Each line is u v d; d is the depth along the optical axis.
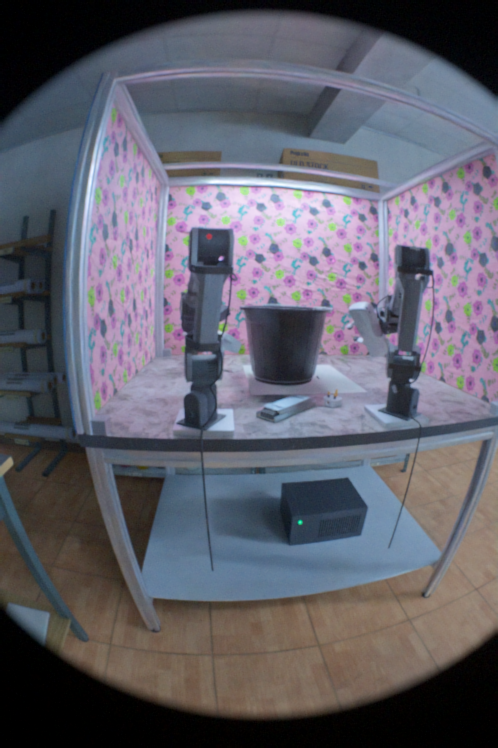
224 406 0.904
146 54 1.037
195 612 1.003
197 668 0.708
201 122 1.880
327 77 0.536
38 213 1.843
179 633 0.874
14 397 1.690
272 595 0.912
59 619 0.639
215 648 0.820
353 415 0.846
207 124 1.891
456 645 0.665
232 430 0.706
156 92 1.510
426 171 1.082
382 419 0.770
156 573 0.973
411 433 0.752
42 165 1.742
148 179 1.167
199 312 0.630
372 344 1.087
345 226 1.606
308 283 1.651
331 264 1.642
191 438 0.688
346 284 1.673
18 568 0.954
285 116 1.944
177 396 0.977
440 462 2.256
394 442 0.762
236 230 1.552
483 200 0.824
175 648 0.792
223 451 0.701
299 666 0.736
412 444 0.784
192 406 0.701
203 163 1.268
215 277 0.590
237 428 0.754
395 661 0.686
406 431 0.748
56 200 1.849
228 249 0.597
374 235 1.632
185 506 1.438
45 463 2.015
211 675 0.682
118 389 0.992
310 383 1.164
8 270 1.894
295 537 1.179
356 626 0.914
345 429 0.753
